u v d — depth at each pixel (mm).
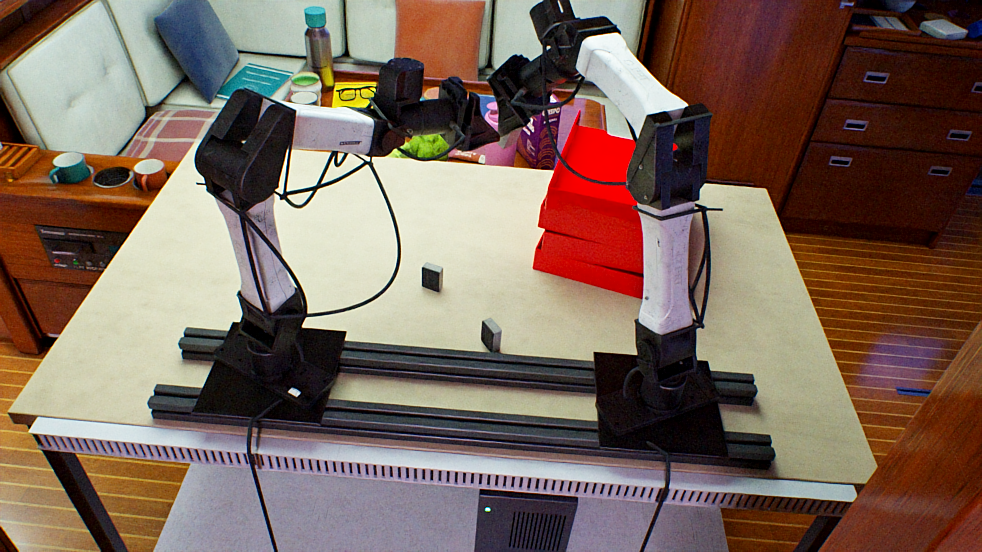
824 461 1145
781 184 2931
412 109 1149
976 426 378
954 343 2677
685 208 991
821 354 1325
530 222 1575
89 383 1174
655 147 926
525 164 2083
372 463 1098
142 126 2839
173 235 1469
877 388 2485
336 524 1743
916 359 2602
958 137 2748
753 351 1321
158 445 1100
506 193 1652
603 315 1369
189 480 1807
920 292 2889
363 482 1835
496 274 1439
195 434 1117
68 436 1099
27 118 2063
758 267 1505
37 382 1168
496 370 1197
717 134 2806
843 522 509
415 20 2844
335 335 1225
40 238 2056
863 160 2835
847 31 2564
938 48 2522
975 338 386
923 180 2873
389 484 1835
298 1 2953
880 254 3063
